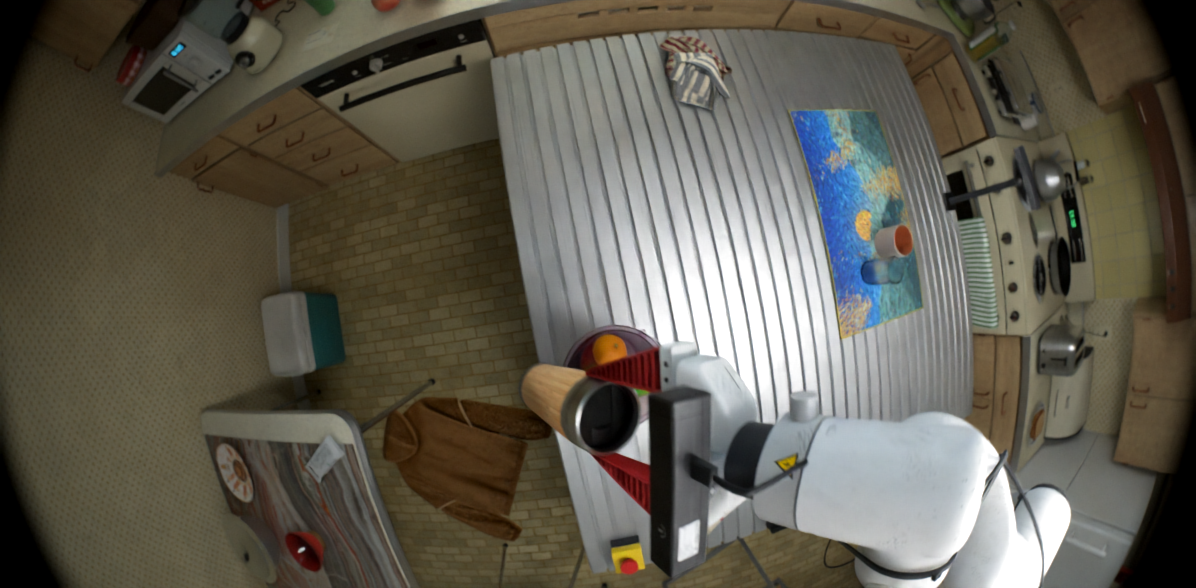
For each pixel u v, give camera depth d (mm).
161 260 741
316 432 805
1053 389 643
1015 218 709
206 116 698
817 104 783
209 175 930
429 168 1617
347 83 854
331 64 724
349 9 717
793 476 161
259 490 781
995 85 689
